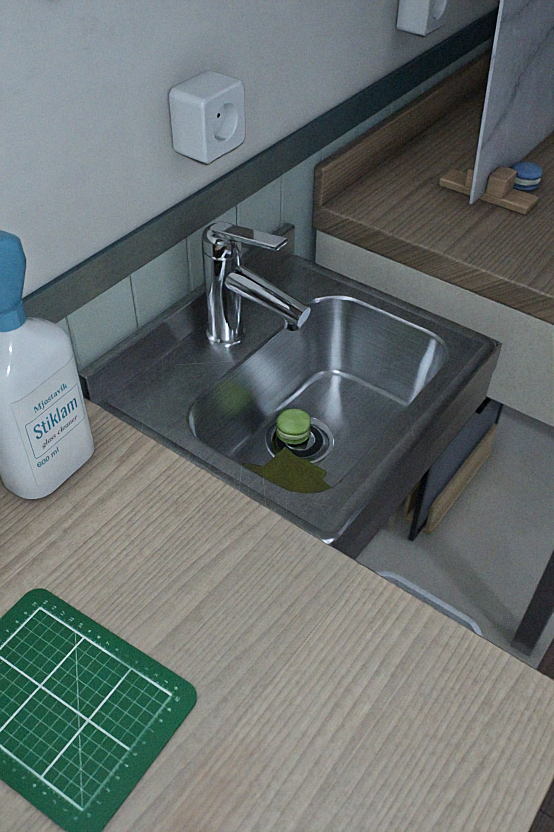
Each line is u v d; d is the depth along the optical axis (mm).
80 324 837
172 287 941
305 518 786
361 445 1024
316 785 559
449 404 905
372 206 1122
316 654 631
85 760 567
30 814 544
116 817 543
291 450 1016
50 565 688
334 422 1053
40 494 733
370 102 1126
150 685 608
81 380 869
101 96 728
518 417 1909
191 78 815
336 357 1109
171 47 772
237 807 548
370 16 1041
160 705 597
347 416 1061
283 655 630
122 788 554
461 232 1076
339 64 1031
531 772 567
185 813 545
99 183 774
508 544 1643
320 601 665
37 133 687
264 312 1023
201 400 915
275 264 1089
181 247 921
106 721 588
